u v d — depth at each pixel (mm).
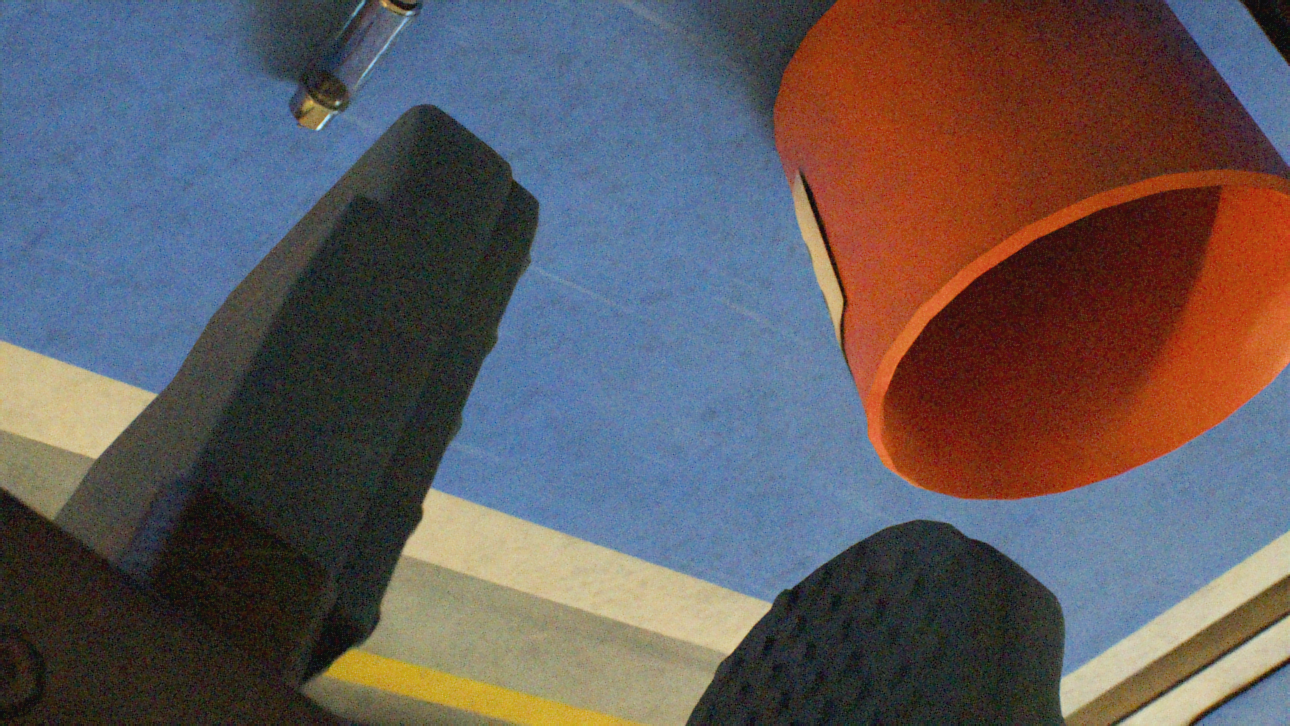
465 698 2291
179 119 303
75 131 299
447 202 142
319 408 125
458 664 2232
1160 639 540
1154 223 345
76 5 282
